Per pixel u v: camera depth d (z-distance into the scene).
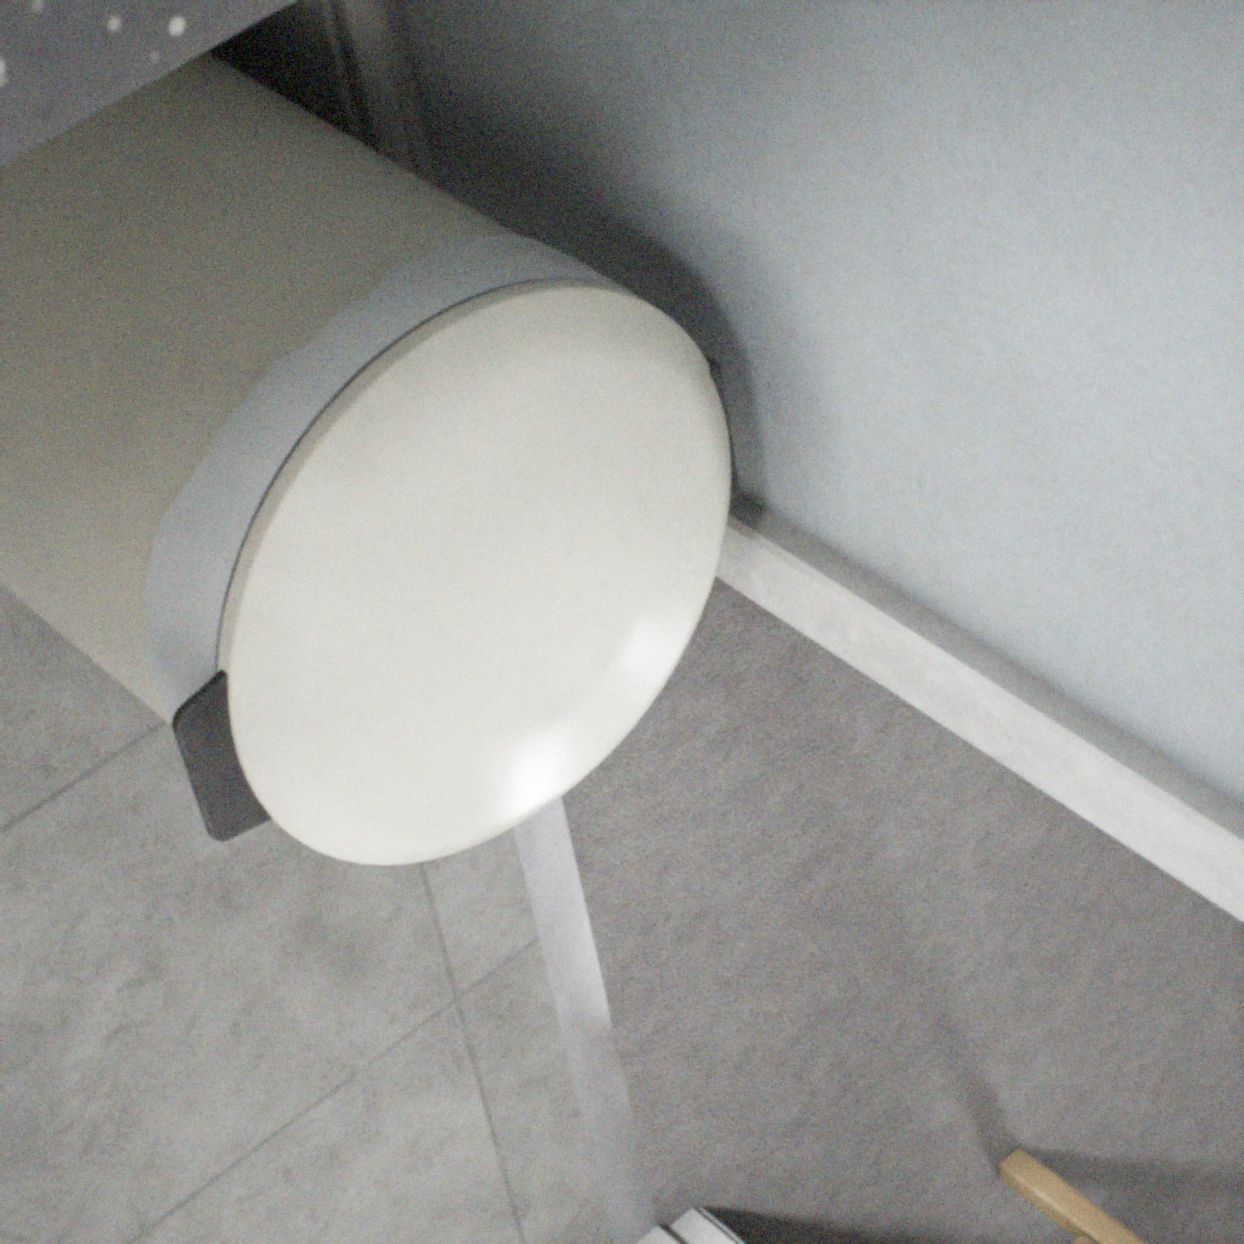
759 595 1.389
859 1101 2.308
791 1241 2.333
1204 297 1.048
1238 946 2.600
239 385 1.171
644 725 1.933
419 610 1.169
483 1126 2.011
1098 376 1.119
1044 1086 2.486
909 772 2.154
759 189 1.227
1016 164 1.089
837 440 1.285
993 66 1.069
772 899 2.113
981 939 2.319
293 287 1.189
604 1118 2.094
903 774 2.150
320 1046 1.865
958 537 1.252
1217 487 1.100
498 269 1.186
